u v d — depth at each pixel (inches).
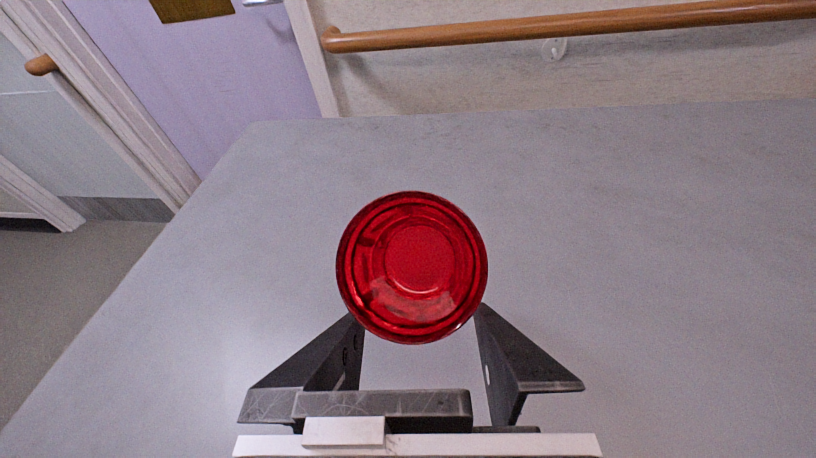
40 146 58.73
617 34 29.38
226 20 39.01
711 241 13.95
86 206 72.29
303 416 3.56
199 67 43.44
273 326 13.90
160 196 58.54
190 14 38.55
